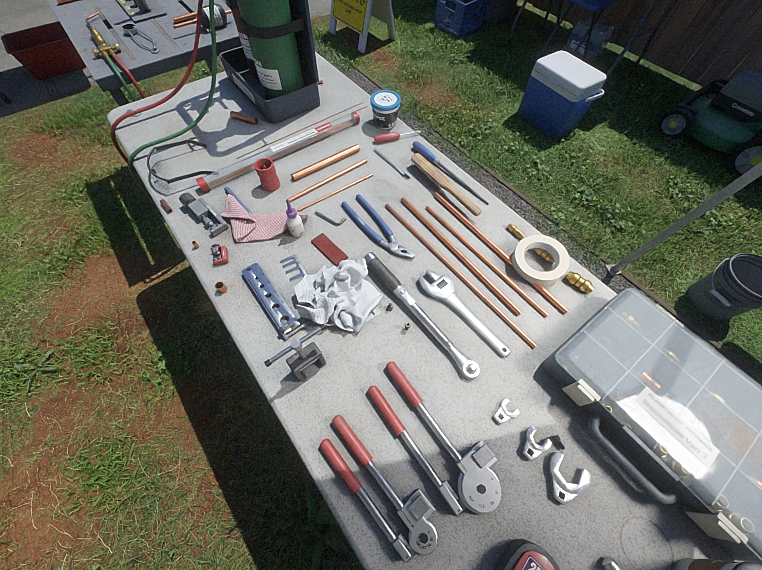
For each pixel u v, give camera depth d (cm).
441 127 220.6
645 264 170.2
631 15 256.0
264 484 119.5
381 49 270.8
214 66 89.6
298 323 69.4
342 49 269.8
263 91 103.8
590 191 192.2
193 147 97.8
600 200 187.8
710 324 154.1
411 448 57.8
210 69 189.3
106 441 125.5
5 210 180.0
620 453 56.3
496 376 66.0
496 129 222.3
